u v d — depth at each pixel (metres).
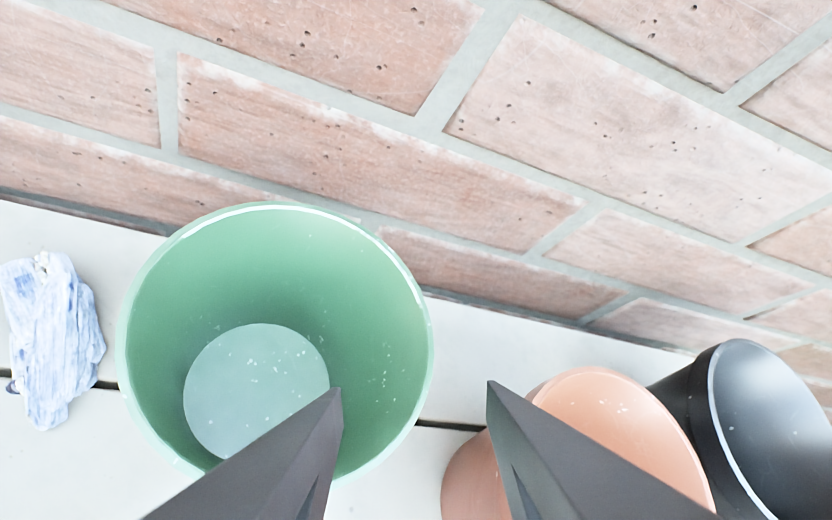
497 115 0.208
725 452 0.246
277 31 0.177
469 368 0.324
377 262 0.216
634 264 0.322
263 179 0.255
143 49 0.186
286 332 0.277
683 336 0.435
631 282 0.345
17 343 0.214
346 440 0.208
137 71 0.195
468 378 0.320
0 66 0.194
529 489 0.075
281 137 0.223
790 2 0.160
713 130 0.213
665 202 0.259
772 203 0.258
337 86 0.198
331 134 0.220
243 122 0.215
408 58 0.186
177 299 0.194
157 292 0.173
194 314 0.218
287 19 0.172
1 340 0.219
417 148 0.227
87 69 0.194
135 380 0.149
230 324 0.258
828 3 0.160
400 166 0.239
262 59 0.188
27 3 0.171
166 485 0.221
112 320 0.243
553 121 0.210
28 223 0.247
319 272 0.235
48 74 0.197
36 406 0.204
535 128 0.214
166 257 0.169
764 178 0.240
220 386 0.248
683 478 0.236
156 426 0.144
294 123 0.215
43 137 0.227
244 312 0.256
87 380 0.219
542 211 0.270
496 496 0.204
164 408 0.182
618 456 0.068
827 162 0.232
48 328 0.207
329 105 0.209
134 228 0.300
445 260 0.324
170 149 0.237
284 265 0.231
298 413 0.086
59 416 0.209
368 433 0.195
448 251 0.313
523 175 0.247
